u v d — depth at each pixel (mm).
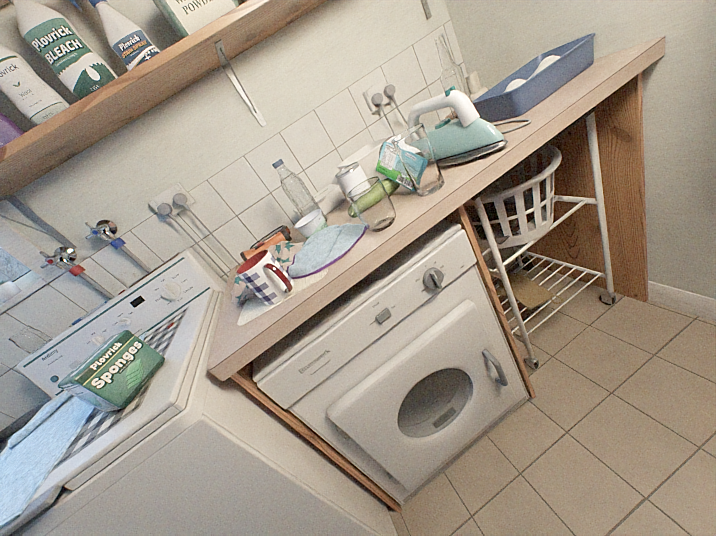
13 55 643
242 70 896
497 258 819
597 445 835
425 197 627
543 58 843
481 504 866
